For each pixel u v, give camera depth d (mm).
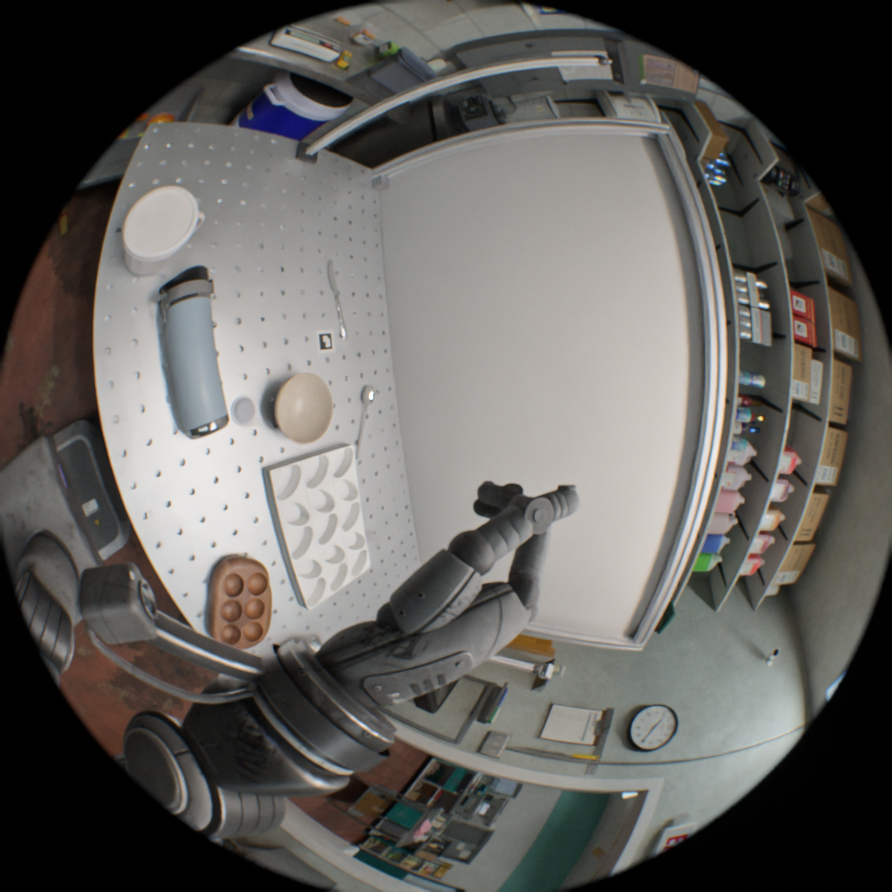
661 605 612
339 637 92
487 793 2504
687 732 611
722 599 1236
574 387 611
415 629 91
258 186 331
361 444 732
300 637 557
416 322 732
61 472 155
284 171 363
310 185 436
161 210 151
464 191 543
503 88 524
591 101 525
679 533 564
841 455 530
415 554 989
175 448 332
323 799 1149
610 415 591
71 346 314
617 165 354
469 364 708
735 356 896
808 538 770
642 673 1121
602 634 761
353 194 552
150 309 247
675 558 560
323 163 436
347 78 265
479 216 558
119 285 177
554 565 777
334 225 535
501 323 637
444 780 2853
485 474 787
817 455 684
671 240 383
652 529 612
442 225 604
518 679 1326
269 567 503
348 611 708
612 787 509
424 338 738
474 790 2481
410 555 963
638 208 387
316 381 533
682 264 393
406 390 815
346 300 625
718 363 407
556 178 439
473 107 646
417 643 88
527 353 635
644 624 651
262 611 449
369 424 751
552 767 747
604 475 638
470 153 486
